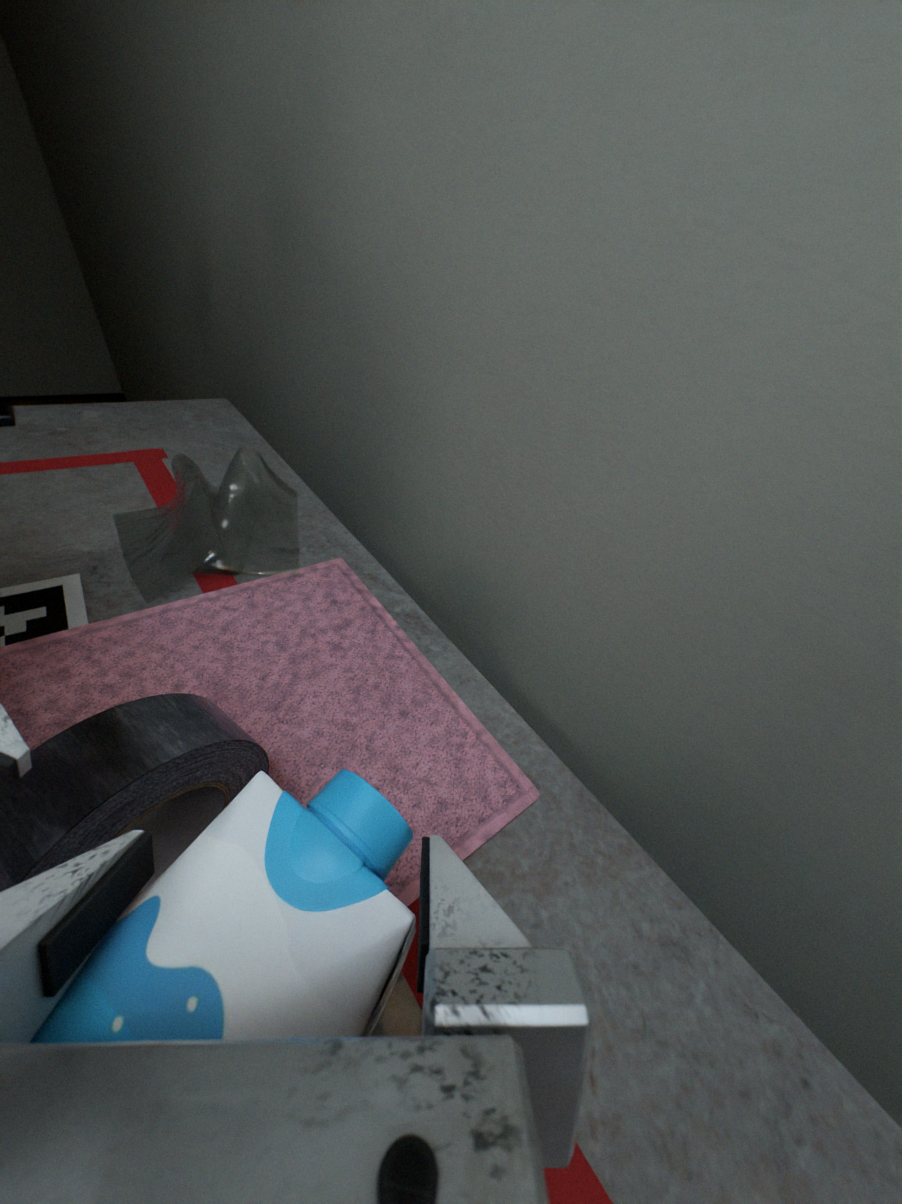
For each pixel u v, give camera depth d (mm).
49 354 2110
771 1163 191
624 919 250
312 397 607
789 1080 212
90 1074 50
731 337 220
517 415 340
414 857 251
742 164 197
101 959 92
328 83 382
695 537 265
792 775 268
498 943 79
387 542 576
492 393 352
